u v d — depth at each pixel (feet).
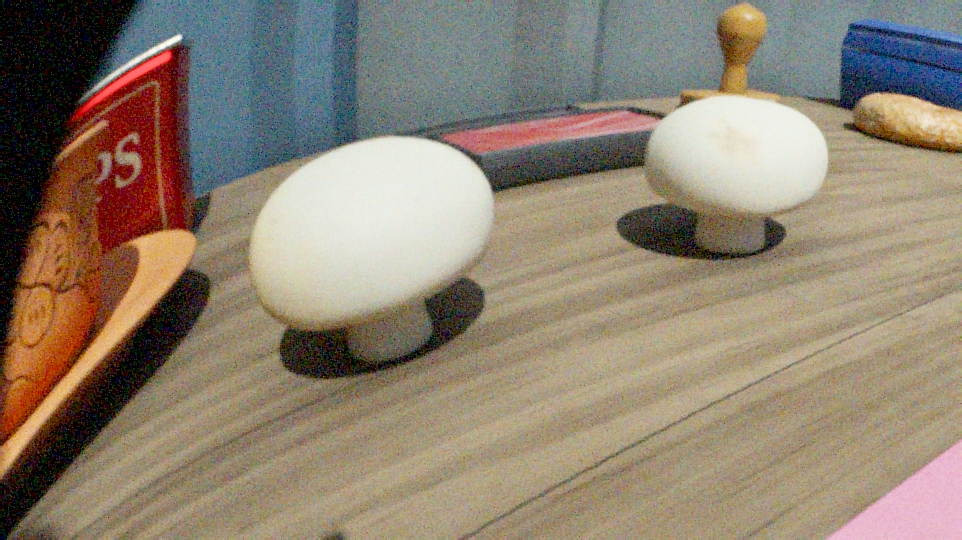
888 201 0.804
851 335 0.465
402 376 0.322
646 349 0.396
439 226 0.280
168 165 0.325
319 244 0.229
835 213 0.712
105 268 0.261
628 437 0.324
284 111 0.669
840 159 0.980
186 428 0.233
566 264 0.480
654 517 0.284
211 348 0.294
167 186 0.338
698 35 1.417
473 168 0.310
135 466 0.195
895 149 1.158
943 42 1.312
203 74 0.476
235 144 0.635
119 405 0.218
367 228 0.244
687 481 0.308
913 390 0.420
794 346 0.435
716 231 0.537
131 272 0.278
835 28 1.762
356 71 0.785
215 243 0.428
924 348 0.473
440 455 0.280
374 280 0.259
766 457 0.335
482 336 0.372
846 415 0.381
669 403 0.355
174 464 0.211
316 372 0.305
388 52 0.821
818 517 0.308
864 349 0.452
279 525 0.215
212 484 0.214
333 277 0.241
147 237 0.301
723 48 1.071
